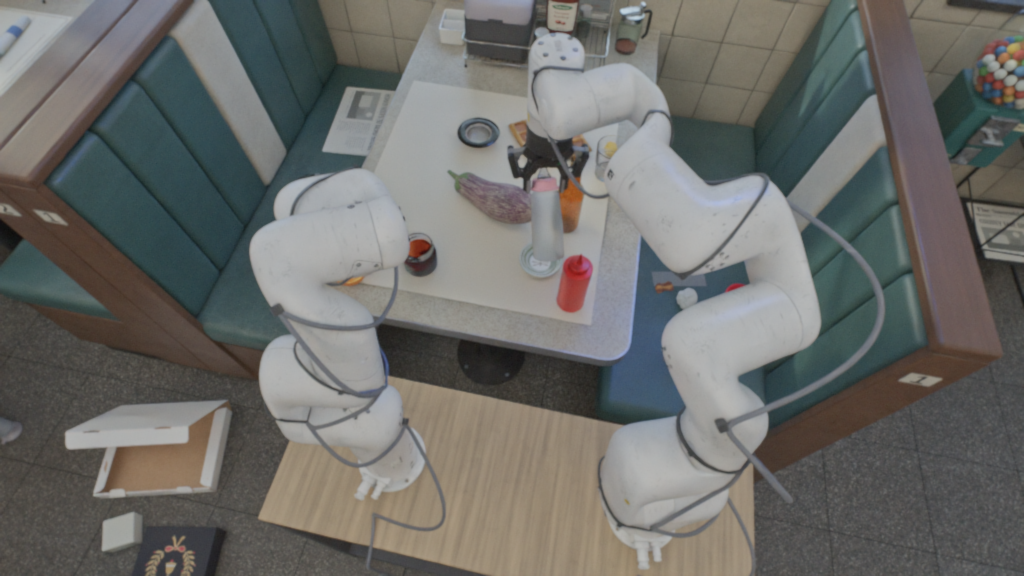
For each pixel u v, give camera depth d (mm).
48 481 1712
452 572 1485
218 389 1873
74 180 1080
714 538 994
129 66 1150
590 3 1609
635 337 1491
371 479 1001
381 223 629
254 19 1535
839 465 1778
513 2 1432
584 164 929
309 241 607
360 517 1002
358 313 657
